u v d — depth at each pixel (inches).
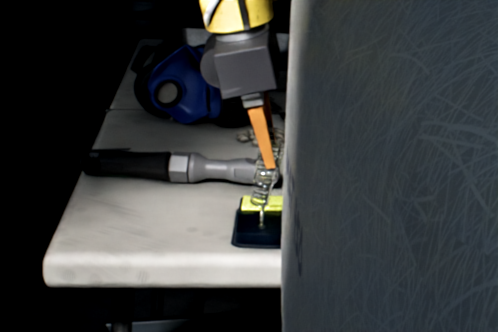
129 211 49.44
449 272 9.01
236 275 45.53
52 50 132.70
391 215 11.59
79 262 44.16
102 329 66.55
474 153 9.74
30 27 131.50
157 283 45.00
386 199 11.98
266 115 48.50
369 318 12.42
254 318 69.05
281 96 73.40
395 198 11.57
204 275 45.26
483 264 8.35
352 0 19.02
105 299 107.15
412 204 10.81
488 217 8.69
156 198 51.45
